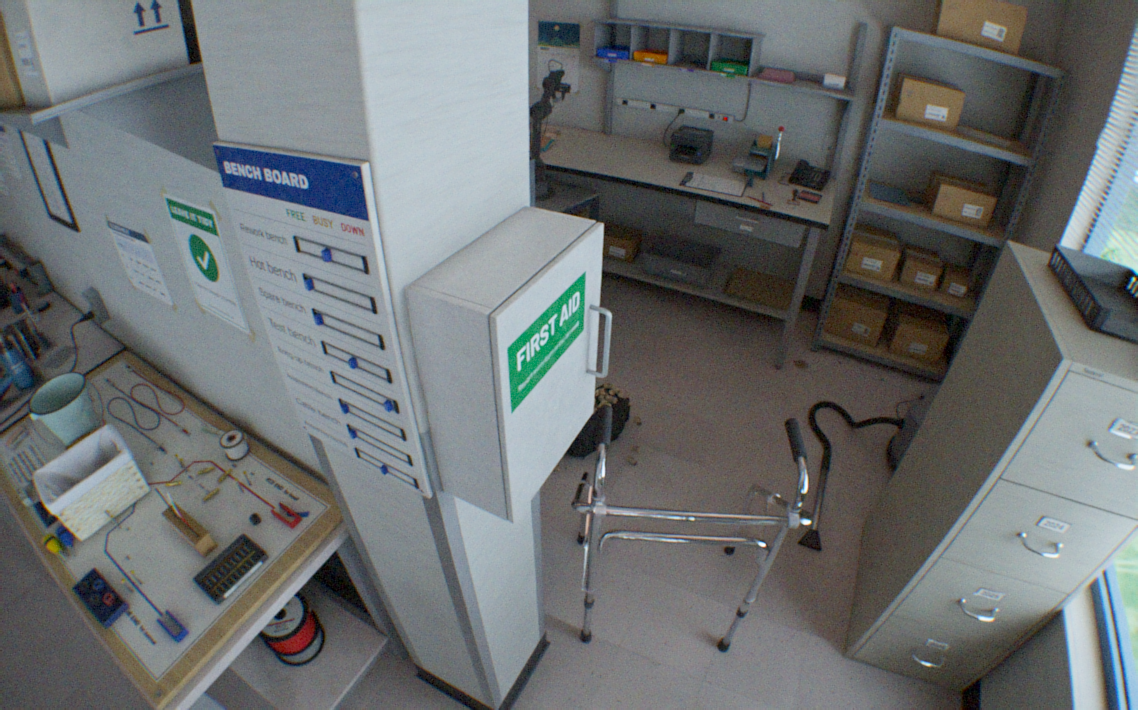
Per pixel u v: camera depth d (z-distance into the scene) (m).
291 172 0.558
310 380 0.781
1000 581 1.177
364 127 0.493
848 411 2.660
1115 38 1.436
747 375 2.890
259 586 0.965
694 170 2.875
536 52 3.359
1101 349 0.889
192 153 0.679
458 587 0.967
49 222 1.517
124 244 1.183
